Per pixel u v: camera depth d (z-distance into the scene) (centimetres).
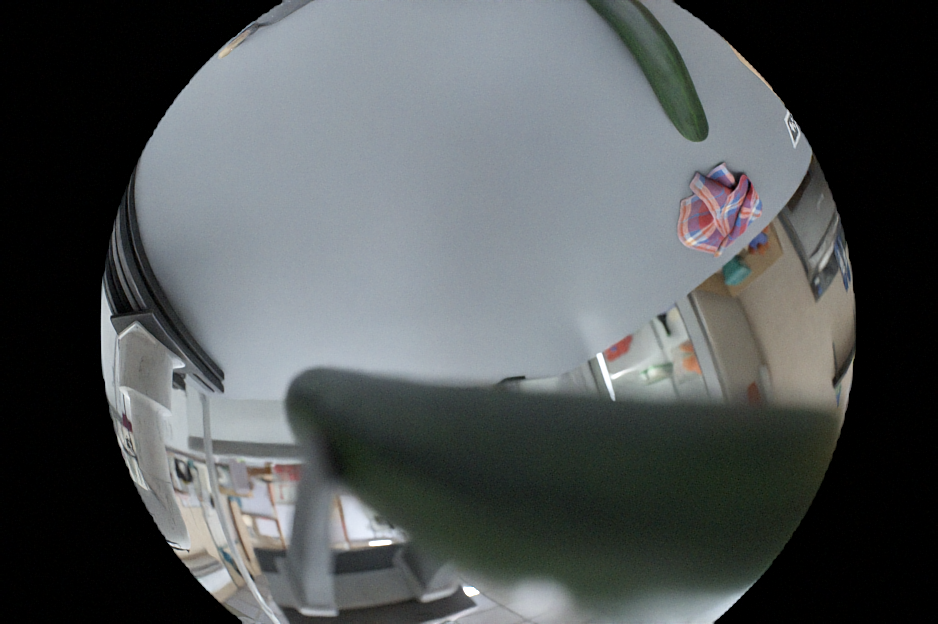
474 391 5.1
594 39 10.4
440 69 12.5
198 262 18.4
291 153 14.6
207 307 24.4
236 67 5.4
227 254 19.7
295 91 10.5
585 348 70.1
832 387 39.2
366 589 8.6
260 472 270.6
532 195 23.9
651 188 24.5
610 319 55.8
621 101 15.4
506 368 69.8
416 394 5.4
